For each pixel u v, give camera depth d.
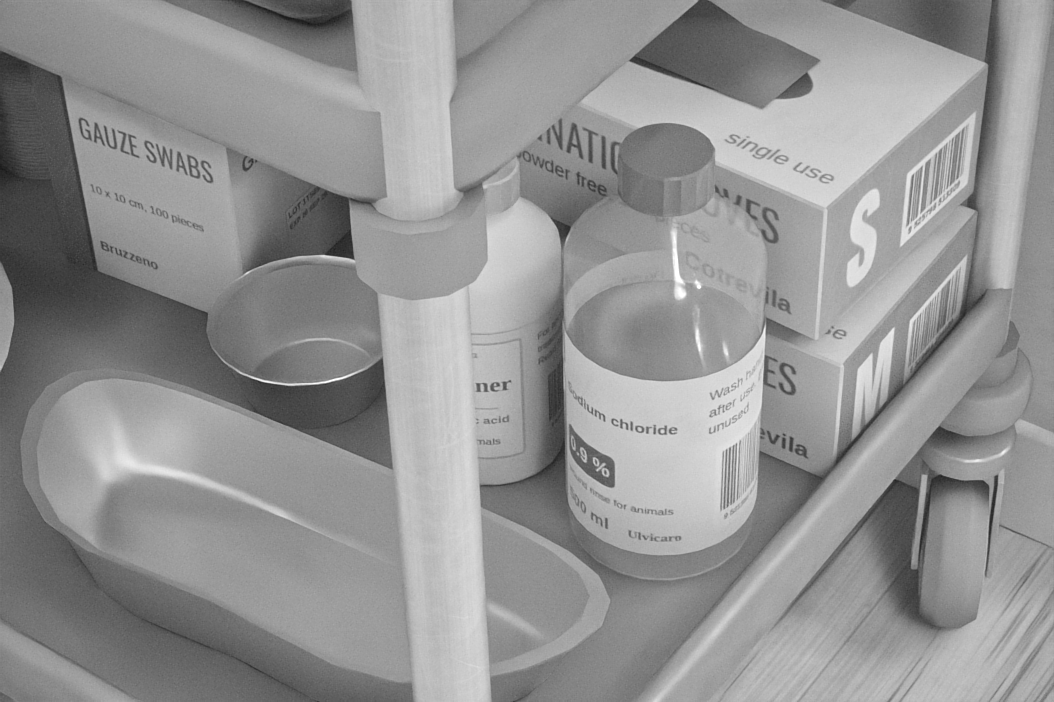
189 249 1.041
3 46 0.656
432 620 0.699
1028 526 1.164
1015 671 1.106
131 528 0.957
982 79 0.941
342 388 0.980
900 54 0.947
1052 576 1.152
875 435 0.956
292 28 0.646
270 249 1.047
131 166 1.027
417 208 0.597
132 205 1.043
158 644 0.912
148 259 1.061
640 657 0.900
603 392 0.870
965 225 0.993
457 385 0.641
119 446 0.977
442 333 0.626
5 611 0.927
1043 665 1.108
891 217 0.923
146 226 1.047
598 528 0.920
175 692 0.893
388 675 0.839
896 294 0.959
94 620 0.922
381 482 0.922
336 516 0.946
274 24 0.648
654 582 0.930
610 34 0.631
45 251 1.100
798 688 1.102
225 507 0.965
